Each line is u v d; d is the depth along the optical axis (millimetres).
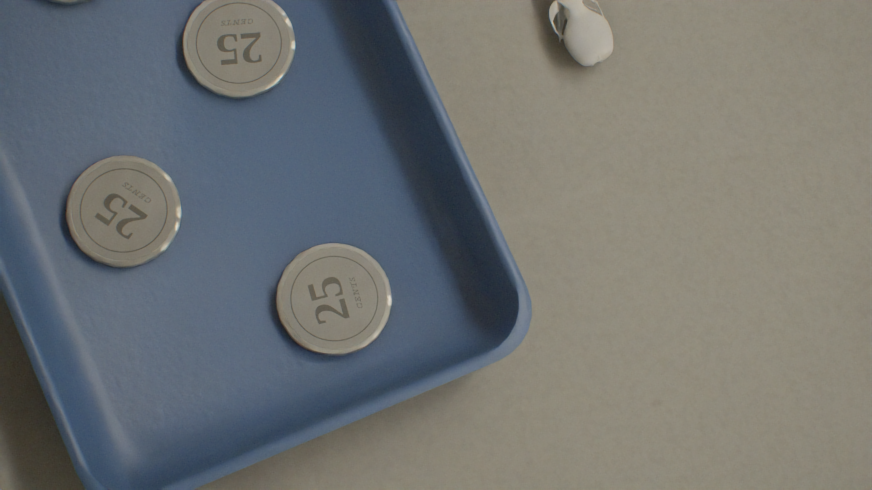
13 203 542
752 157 560
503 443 541
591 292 550
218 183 548
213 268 543
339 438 539
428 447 539
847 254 556
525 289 531
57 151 547
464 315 543
